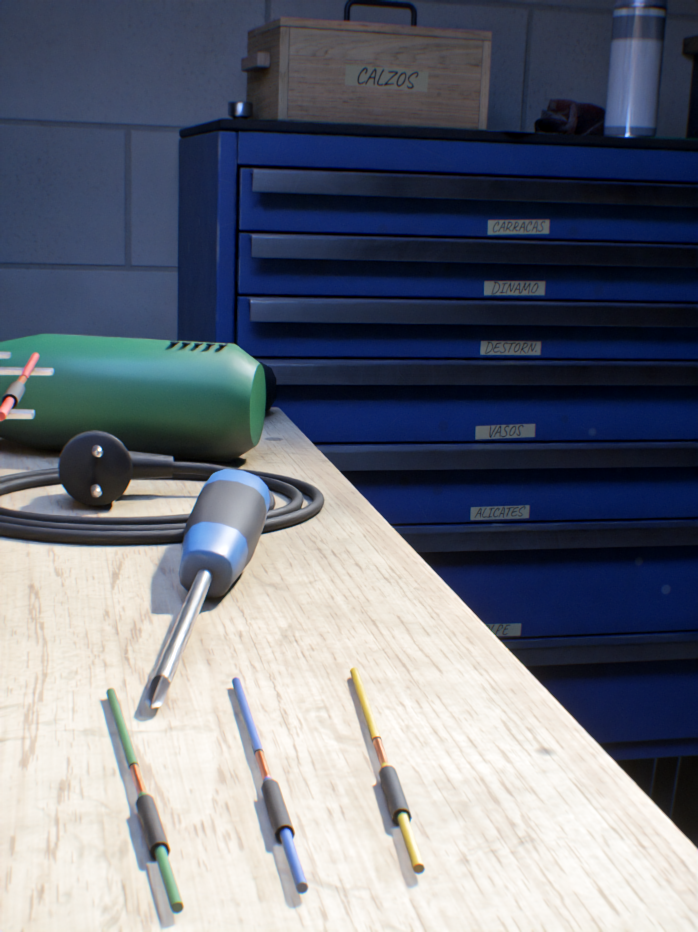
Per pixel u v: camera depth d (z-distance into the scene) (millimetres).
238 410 727
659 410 1604
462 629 490
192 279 1707
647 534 1609
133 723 396
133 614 493
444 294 1512
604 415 1589
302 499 659
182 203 1823
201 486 697
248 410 729
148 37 1853
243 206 1441
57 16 1821
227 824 337
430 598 525
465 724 405
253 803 349
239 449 743
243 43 1882
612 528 1599
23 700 410
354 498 684
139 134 1880
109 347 742
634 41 1612
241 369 732
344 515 649
